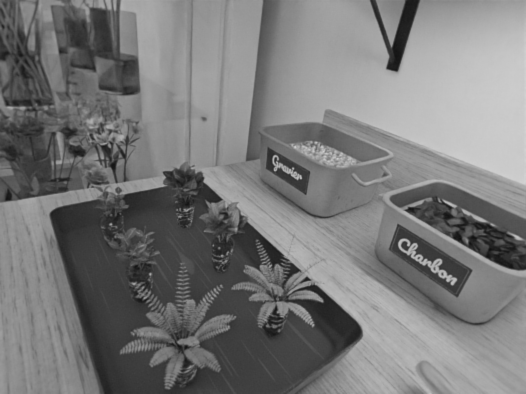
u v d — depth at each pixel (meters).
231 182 0.530
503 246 0.361
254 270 0.242
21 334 0.255
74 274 0.306
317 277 0.358
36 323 0.265
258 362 0.258
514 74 0.427
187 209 0.382
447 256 0.317
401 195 0.395
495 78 0.445
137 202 0.413
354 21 0.599
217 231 0.302
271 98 0.836
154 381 0.234
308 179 0.449
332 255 0.396
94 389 0.227
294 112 0.779
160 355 0.198
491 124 0.459
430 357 0.285
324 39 0.663
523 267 0.331
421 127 0.541
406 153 0.553
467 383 0.268
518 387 0.271
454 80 0.486
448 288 0.324
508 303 0.359
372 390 0.252
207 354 0.207
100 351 0.245
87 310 0.275
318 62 0.688
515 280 0.283
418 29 0.512
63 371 0.235
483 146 0.473
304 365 0.260
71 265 0.316
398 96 0.562
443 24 0.482
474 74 0.463
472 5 0.449
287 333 0.285
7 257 0.324
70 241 0.352
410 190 0.404
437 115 0.516
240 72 0.746
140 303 0.293
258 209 0.467
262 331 0.284
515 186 0.437
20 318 0.268
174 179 0.371
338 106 0.670
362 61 0.603
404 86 0.549
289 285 0.265
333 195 0.444
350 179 0.446
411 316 0.325
